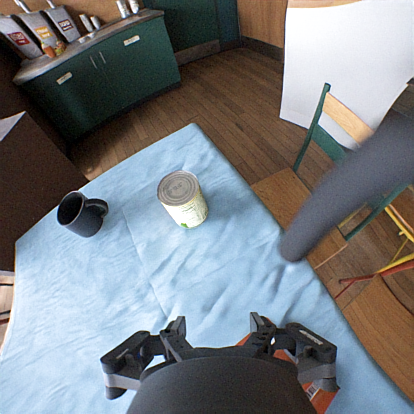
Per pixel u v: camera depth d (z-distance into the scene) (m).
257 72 1.964
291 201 0.722
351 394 0.225
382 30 0.666
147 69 1.636
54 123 1.497
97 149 1.766
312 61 0.975
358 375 0.233
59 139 1.648
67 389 0.285
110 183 0.515
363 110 0.992
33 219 0.686
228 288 0.353
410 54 0.673
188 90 1.958
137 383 0.076
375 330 0.451
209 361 0.058
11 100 1.020
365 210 1.094
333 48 0.813
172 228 0.426
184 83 2.047
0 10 1.179
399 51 0.680
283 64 2.016
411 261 0.411
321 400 0.220
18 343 0.340
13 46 1.270
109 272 0.401
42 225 0.497
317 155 1.340
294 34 0.886
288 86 1.267
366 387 0.227
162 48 1.524
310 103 1.264
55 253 0.444
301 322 0.302
